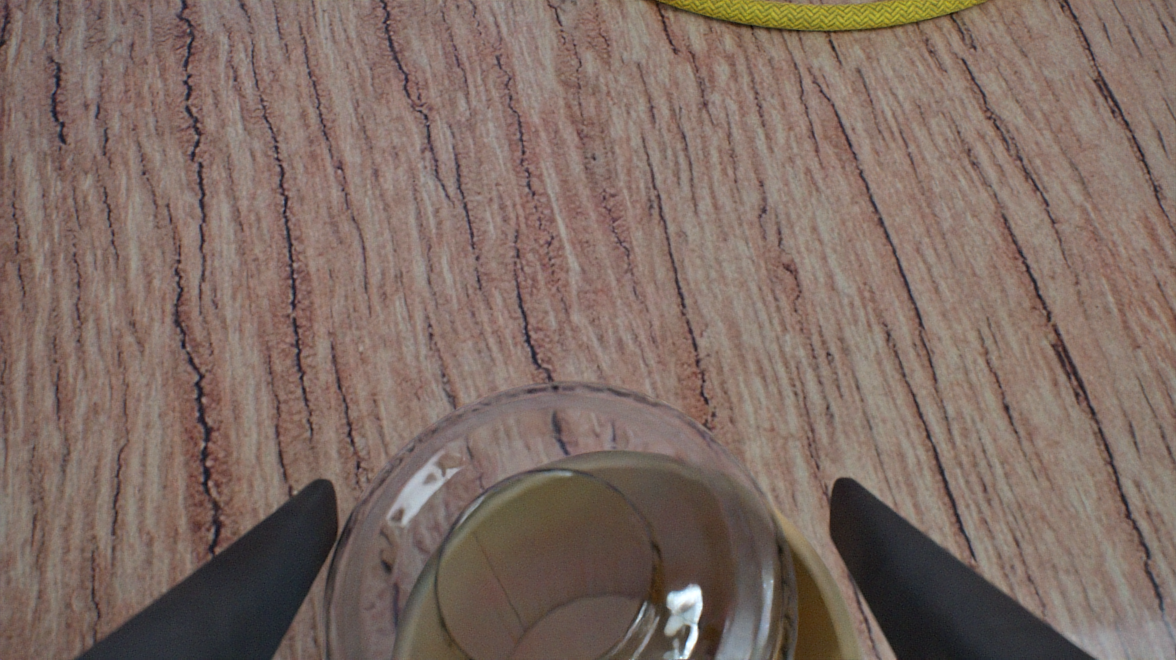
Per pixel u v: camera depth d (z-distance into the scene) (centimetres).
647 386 20.9
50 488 19.7
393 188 23.4
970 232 22.8
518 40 25.7
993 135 24.2
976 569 19.0
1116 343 21.4
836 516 13.2
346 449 20.1
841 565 19.0
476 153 23.9
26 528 19.3
